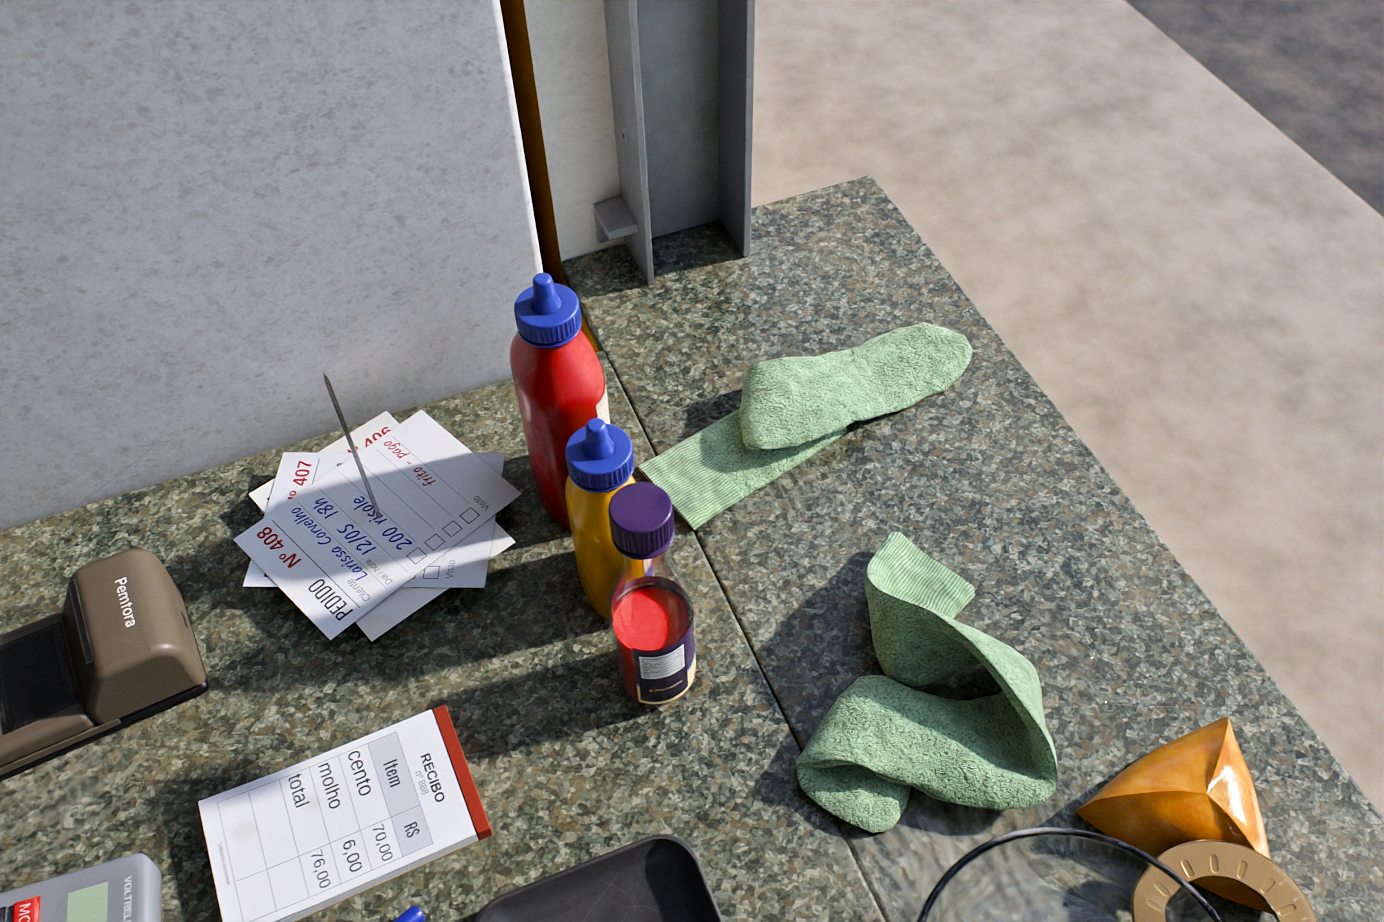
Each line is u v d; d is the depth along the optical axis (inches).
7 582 29.49
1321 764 25.78
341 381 31.59
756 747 26.31
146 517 30.66
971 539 29.65
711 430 31.64
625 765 26.11
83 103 23.70
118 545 30.12
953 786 24.83
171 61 23.75
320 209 27.52
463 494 30.12
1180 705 26.70
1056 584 28.77
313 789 25.47
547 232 37.43
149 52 23.46
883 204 37.85
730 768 26.01
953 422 32.09
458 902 24.31
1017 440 31.62
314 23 24.29
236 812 25.12
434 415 32.65
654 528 22.06
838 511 30.28
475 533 29.38
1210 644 27.68
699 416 32.42
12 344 27.04
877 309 34.87
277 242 27.73
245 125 25.33
